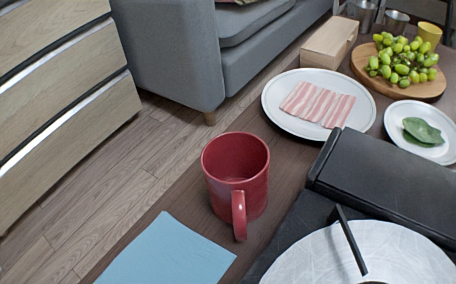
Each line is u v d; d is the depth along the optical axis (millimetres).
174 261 331
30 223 753
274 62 1278
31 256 667
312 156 436
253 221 366
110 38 798
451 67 598
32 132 683
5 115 594
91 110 841
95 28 744
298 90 537
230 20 821
